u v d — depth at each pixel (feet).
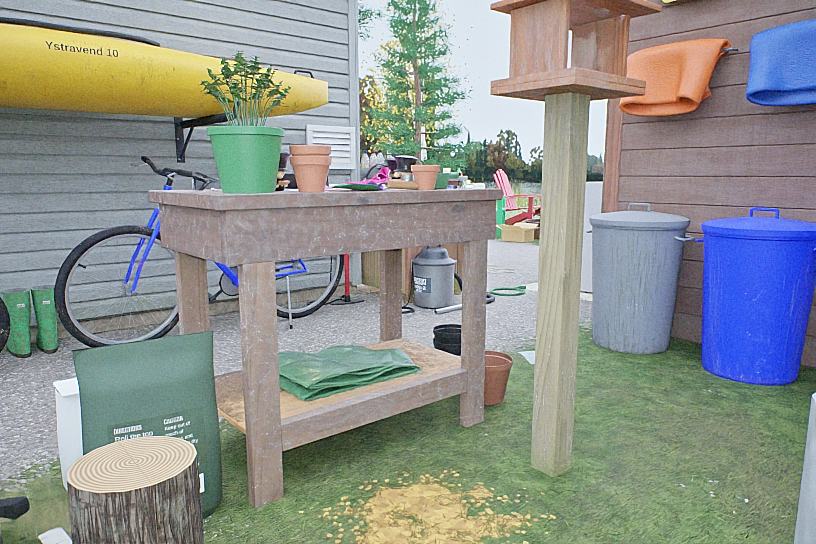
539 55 5.099
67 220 10.670
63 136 10.493
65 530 5.039
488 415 7.455
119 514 3.437
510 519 5.195
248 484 5.422
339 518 5.218
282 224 5.171
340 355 7.034
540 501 5.472
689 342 10.712
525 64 5.222
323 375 6.110
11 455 6.383
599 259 10.164
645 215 9.758
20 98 8.354
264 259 5.105
